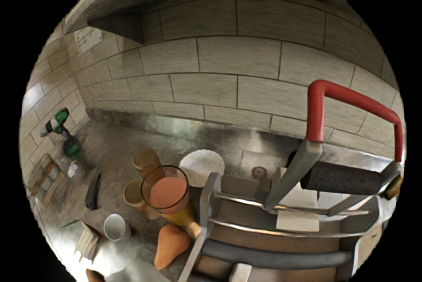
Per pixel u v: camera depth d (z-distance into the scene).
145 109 0.530
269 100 0.358
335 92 0.071
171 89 0.432
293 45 0.242
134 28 0.277
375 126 0.247
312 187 0.089
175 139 0.544
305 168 0.085
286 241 0.222
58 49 0.352
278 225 0.166
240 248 0.194
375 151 0.289
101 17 0.170
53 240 0.192
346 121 0.295
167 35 0.311
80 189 0.377
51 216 0.260
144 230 0.302
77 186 0.385
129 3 0.167
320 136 0.070
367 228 0.116
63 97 0.511
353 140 0.317
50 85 0.394
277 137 0.405
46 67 0.323
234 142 0.475
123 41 0.345
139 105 0.526
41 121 0.385
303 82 0.290
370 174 0.071
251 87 0.351
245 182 0.337
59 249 0.179
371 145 0.288
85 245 0.215
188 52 0.334
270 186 0.257
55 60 0.366
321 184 0.085
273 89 0.334
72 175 0.420
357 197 0.099
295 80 0.296
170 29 0.297
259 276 0.178
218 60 0.329
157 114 0.513
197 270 0.198
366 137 0.285
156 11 0.262
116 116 0.603
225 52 0.309
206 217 0.194
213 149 0.495
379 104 0.057
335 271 0.132
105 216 0.317
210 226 0.230
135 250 0.258
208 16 0.254
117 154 0.503
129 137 0.574
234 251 0.188
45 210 0.267
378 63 0.144
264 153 0.464
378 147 0.274
